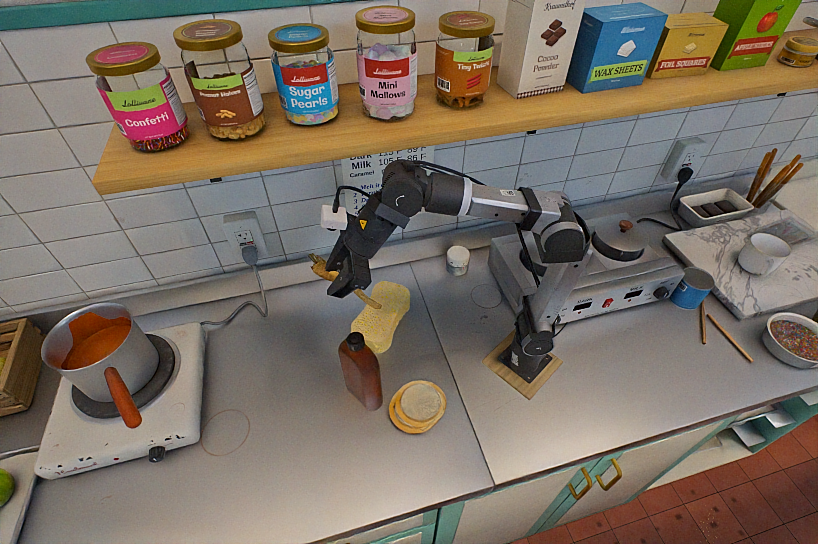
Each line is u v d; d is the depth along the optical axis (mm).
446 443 857
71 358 820
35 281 958
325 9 736
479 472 819
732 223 1269
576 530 1542
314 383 946
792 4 801
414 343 1017
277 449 849
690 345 1013
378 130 708
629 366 975
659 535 1531
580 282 1008
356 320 1008
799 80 842
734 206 1339
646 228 1296
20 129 740
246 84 635
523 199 638
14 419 891
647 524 1555
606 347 1010
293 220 1030
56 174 809
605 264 1048
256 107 667
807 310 1084
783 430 1473
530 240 1048
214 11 692
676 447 1049
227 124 654
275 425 882
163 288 1035
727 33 836
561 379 953
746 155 1318
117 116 616
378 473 818
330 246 1123
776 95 1170
